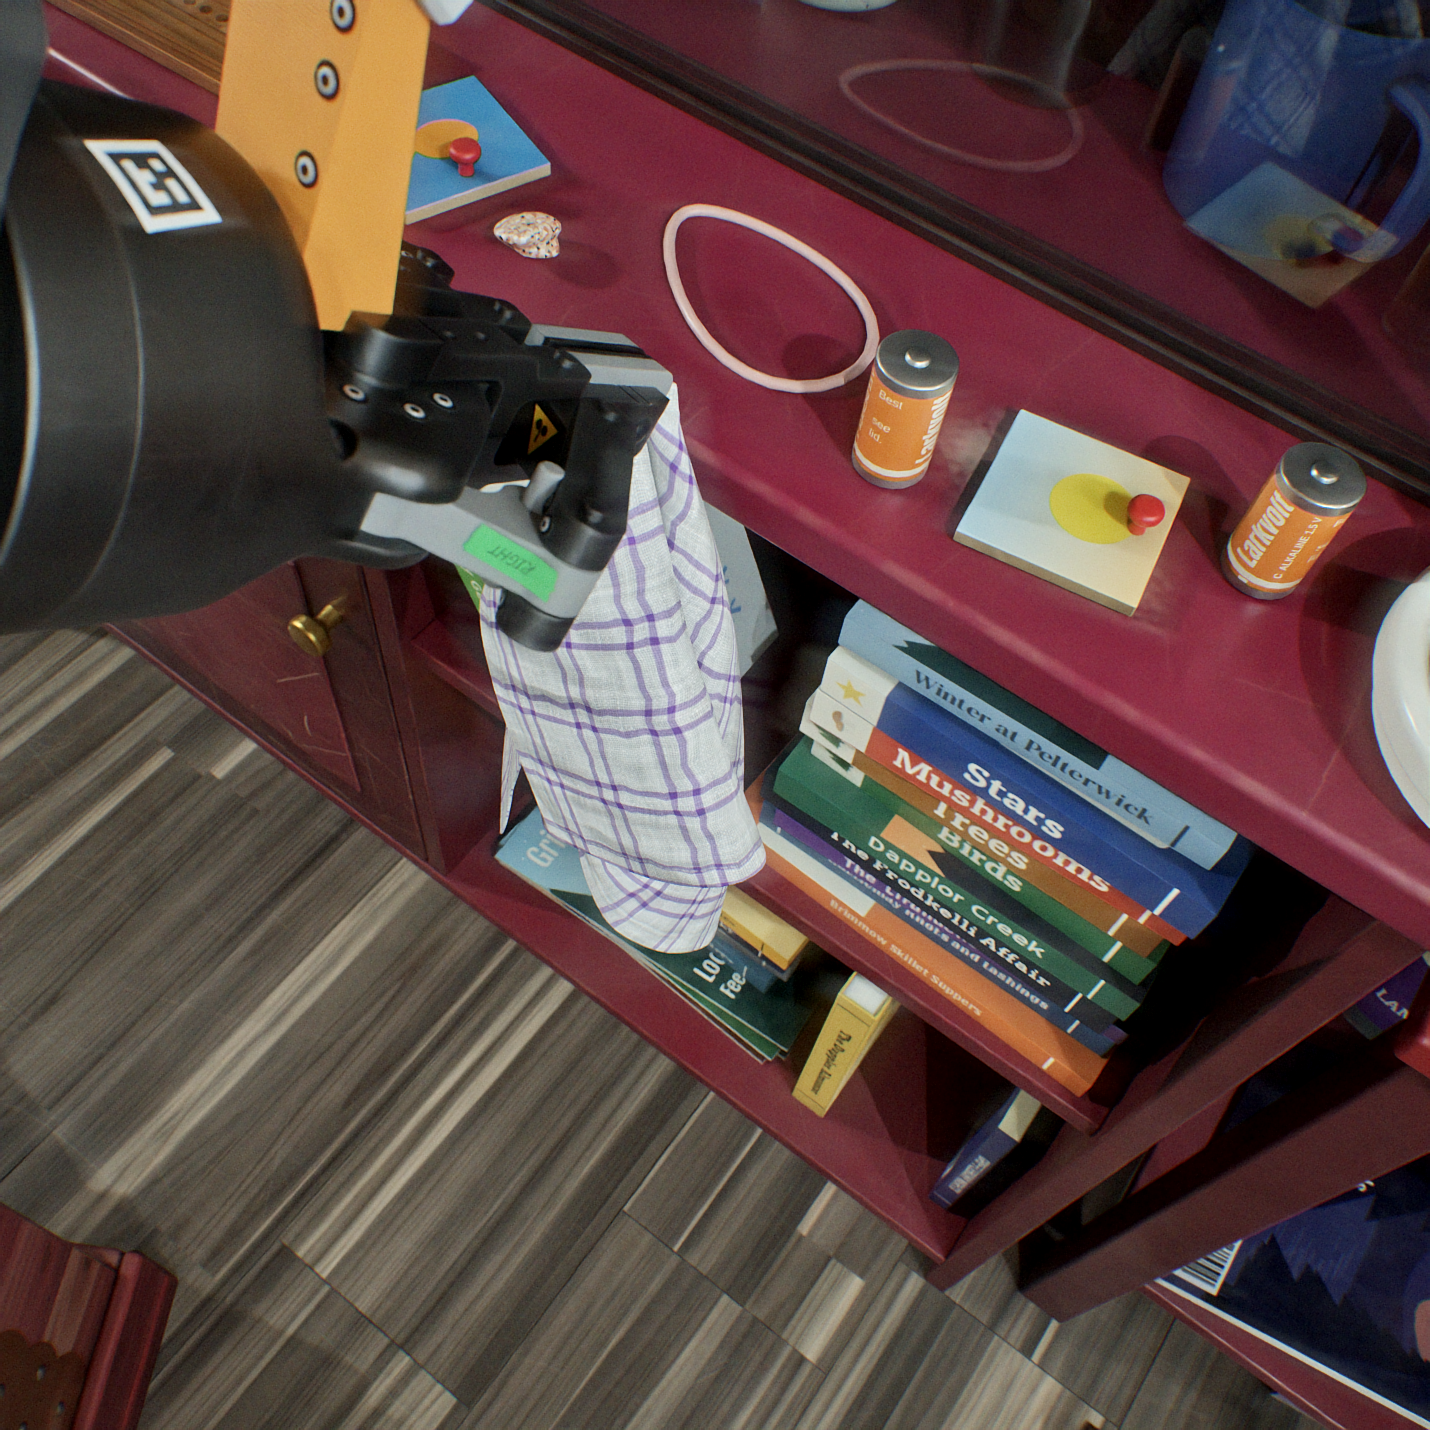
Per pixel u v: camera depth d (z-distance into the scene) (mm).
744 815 381
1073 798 561
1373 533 471
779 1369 1008
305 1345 994
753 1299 1032
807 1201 1073
